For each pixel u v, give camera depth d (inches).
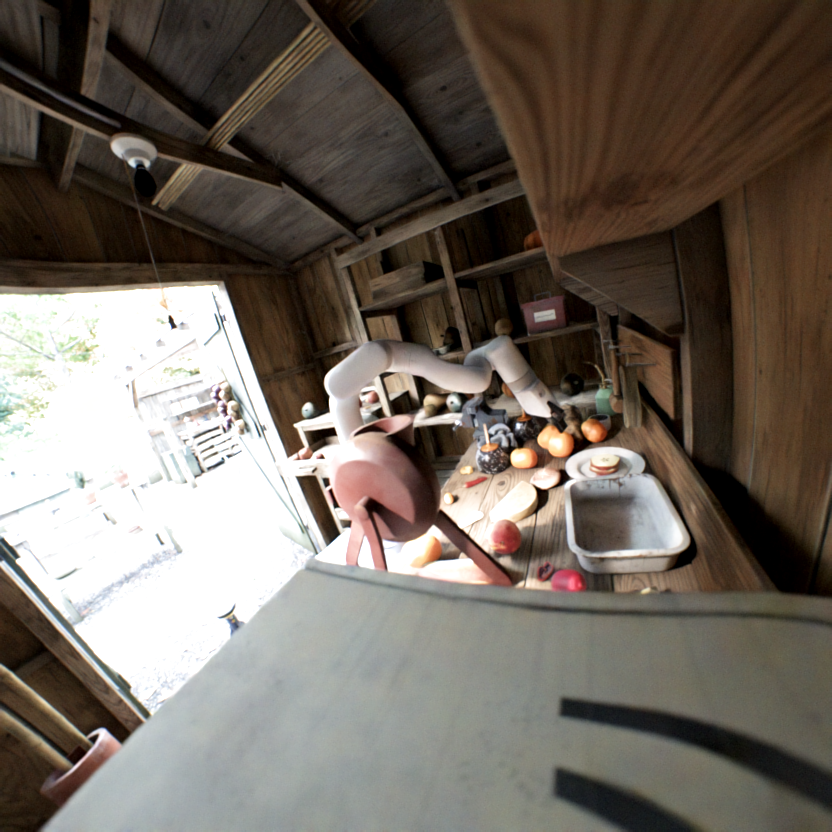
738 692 3.34
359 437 14.77
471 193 58.78
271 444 123.69
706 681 3.57
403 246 68.35
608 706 3.73
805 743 2.90
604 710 3.70
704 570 13.81
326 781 3.62
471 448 43.26
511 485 31.17
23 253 34.80
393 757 3.80
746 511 14.20
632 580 16.55
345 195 58.80
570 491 24.01
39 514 152.71
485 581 18.66
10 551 32.79
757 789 2.72
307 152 46.97
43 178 37.06
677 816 2.67
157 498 177.12
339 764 3.81
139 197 46.71
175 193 43.08
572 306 58.90
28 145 27.57
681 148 4.63
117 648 59.67
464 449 80.16
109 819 3.80
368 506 14.09
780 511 11.13
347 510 15.92
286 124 40.87
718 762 2.89
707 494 13.66
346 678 5.32
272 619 7.25
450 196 60.30
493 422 46.00
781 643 3.66
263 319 74.41
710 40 2.47
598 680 4.15
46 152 36.30
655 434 23.55
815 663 3.39
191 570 88.88
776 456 11.28
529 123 3.42
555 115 3.30
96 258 42.36
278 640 6.54
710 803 2.69
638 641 4.52
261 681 5.48
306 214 62.67
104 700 34.64
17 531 72.98
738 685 3.40
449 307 69.13
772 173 8.78
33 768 31.44
